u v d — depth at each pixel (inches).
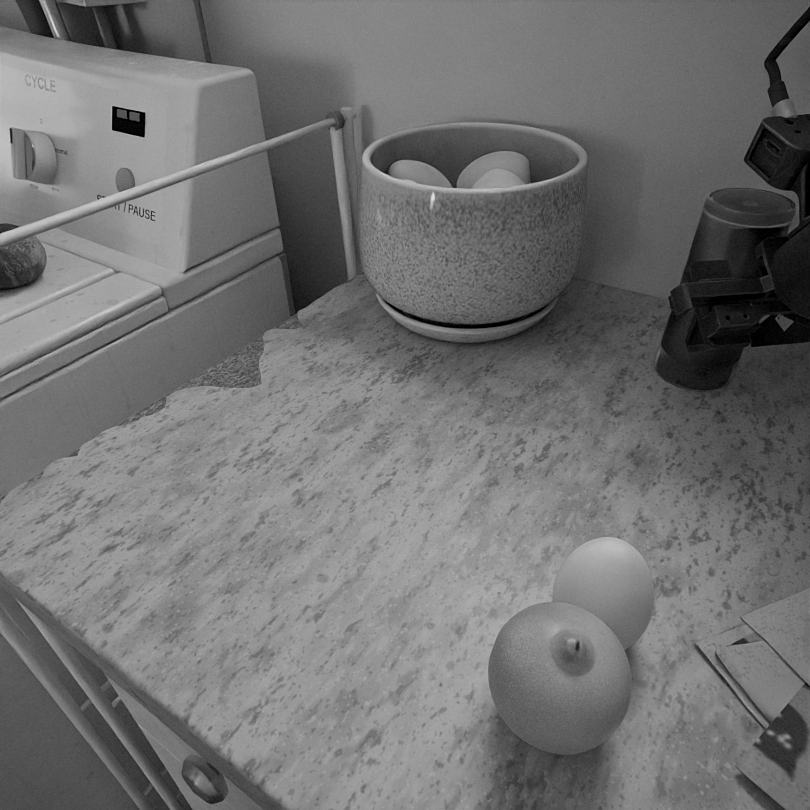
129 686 13.07
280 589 14.14
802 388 19.60
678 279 23.51
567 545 14.96
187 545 15.20
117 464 17.51
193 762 14.80
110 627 13.51
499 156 22.30
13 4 36.86
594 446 17.69
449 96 24.68
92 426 22.67
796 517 15.52
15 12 37.15
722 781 10.94
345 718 11.87
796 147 14.36
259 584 14.26
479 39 22.85
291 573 14.48
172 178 20.46
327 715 11.93
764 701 11.68
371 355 21.61
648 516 15.63
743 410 18.81
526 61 22.34
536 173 23.45
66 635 14.24
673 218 22.43
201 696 12.27
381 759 11.30
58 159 26.17
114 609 13.85
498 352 21.58
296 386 20.25
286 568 14.59
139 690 12.60
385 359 21.39
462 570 14.43
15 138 25.44
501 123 23.15
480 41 22.87
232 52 29.60
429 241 18.82
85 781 29.25
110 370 22.47
